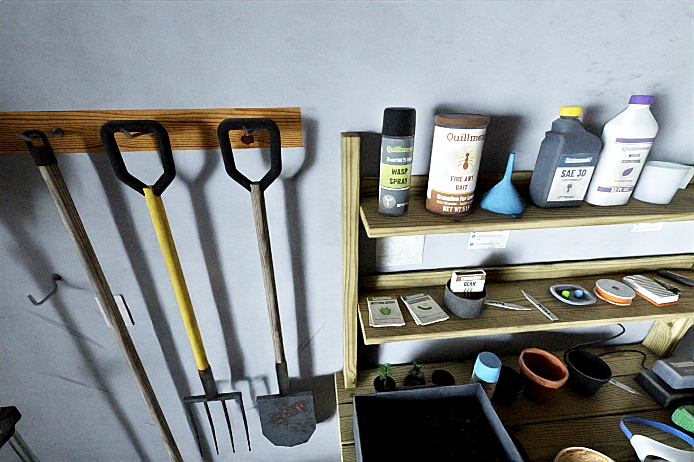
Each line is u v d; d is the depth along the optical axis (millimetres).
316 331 994
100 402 1036
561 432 879
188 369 1011
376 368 1076
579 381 961
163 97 659
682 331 1052
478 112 740
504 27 666
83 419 1064
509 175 682
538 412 932
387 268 914
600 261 958
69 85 633
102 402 1037
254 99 679
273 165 675
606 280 909
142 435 1131
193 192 756
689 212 679
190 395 1065
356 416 774
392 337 751
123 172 652
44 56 607
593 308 838
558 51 698
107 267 821
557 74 720
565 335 1124
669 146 831
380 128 733
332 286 922
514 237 911
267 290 814
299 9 616
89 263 730
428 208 698
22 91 629
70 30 594
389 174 633
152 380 1016
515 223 640
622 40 702
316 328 989
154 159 713
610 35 694
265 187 696
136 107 662
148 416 1090
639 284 892
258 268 869
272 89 674
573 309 834
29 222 748
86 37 601
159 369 998
